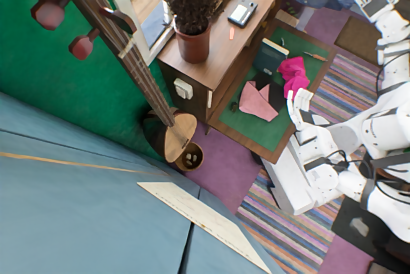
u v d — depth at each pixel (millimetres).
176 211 264
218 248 219
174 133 679
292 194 1293
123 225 132
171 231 178
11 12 272
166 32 611
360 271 1534
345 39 1982
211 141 1757
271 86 1062
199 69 623
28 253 68
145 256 112
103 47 444
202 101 764
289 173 1322
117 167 301
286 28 1145
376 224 1605
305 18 1651
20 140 163
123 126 719
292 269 1534
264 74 1078
